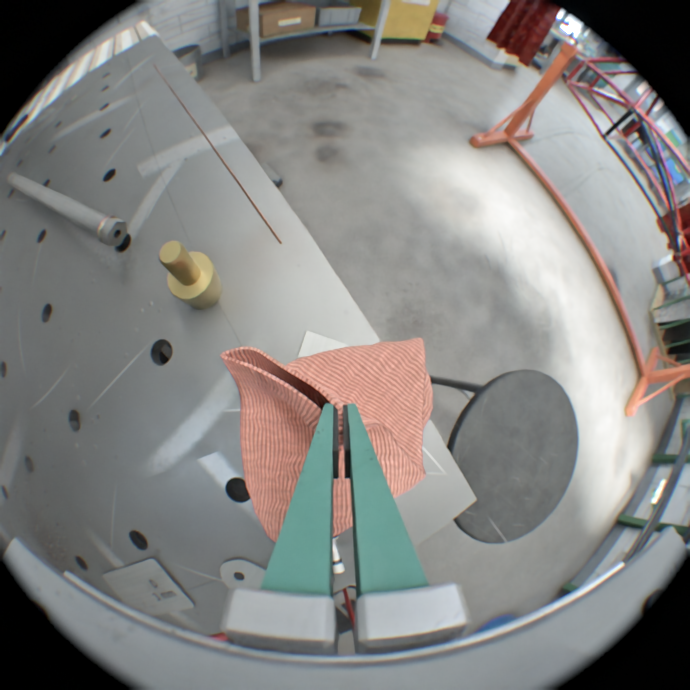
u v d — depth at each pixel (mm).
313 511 65
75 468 147
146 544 154
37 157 178
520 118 1168
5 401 138
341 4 1011
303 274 191
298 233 196
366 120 1278
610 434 1167
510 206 1291
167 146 198
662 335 1349
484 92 1530
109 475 152
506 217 1271
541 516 424
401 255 1152
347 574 162
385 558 50
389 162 1235
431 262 1164
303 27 1028
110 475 152
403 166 1240
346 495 148
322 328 187
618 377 1233
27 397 146
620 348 1269
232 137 205
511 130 1291
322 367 172
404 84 1400
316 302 189
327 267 194
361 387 174
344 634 859
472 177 1289
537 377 465
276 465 162
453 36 1639
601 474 1122
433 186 1240
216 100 1215
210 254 186
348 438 101
